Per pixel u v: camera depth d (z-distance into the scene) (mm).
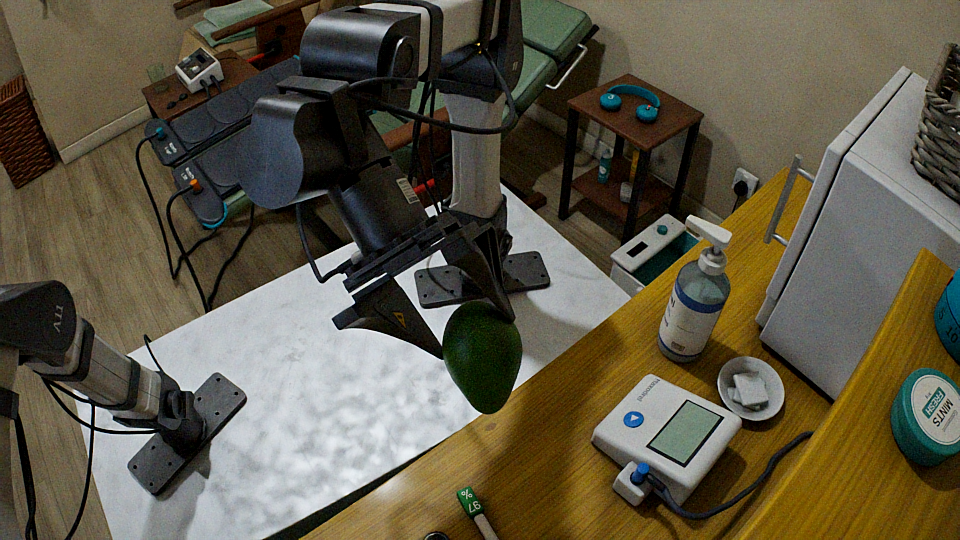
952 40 1044
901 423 234
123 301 2067
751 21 1592
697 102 1952
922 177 504
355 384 806
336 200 431
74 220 2422
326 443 745
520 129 2688
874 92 1352
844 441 247
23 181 2652
